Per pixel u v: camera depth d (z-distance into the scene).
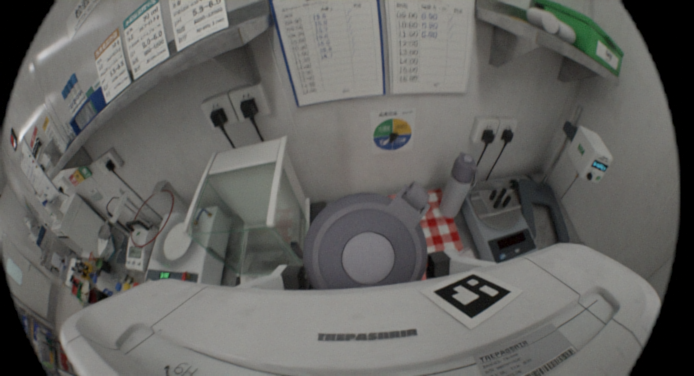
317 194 0.821
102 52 0.180
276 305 0.061
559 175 0.622
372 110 0.567
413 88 0.501
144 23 0.185
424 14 0.347
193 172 0.684
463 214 0.672
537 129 0.592
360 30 0.387
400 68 0.459
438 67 0.451
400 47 0.417
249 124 0.571
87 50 0.213
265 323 0.052
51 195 0.598
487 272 0.060
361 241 0.092
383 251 0.091
